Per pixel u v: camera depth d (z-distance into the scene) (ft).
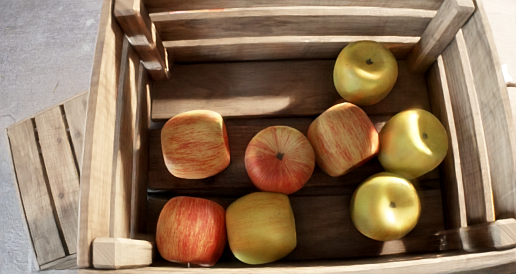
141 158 1.501
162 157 1.582
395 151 1.349
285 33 1.494
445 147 1.335
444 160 1.494
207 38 1.517
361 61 1.451
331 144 1.353
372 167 1.544
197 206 1.302
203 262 1.280
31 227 3.233
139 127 1.495
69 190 3.321
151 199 1.538
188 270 1.081
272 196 1.330
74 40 4.720
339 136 1.342
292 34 1.501
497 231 0.960
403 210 1.294
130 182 1.358
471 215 1.259
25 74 4.618
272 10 1.391
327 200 1.515
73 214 3.260
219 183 1.546
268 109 1.624
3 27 4.854
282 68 1.673
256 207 1.293
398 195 1.308
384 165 1.424
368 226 1.298
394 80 1.448
